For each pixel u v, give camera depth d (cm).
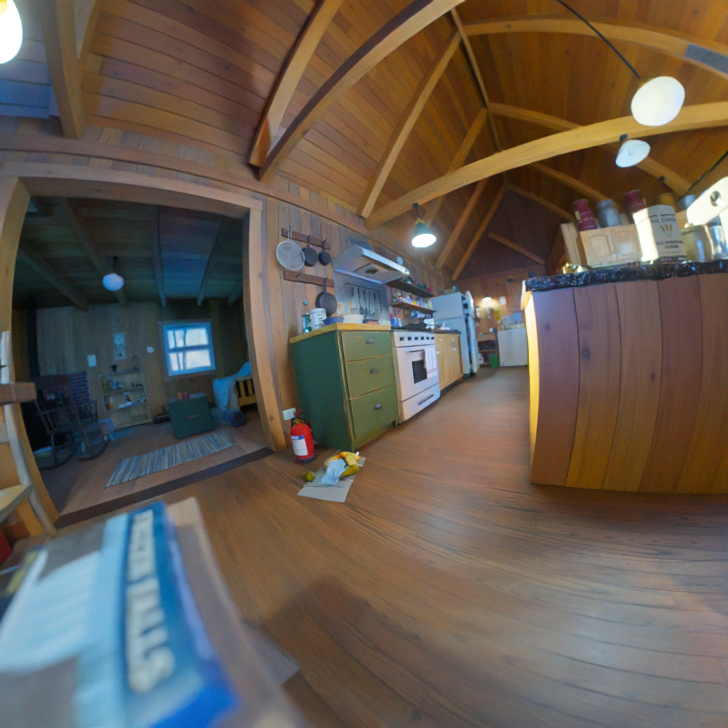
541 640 17.6
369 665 21.9
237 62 49.5
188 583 12.8
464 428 152.2
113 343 234.4
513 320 466.7
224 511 78.9
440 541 57.4
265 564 51.8
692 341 24.8
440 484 90.8
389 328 168.3
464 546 52.7
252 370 154.2
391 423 182.4
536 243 379.8
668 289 28.5
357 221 236.9
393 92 123.2
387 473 109.1
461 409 199.3
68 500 53.1
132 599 6.6
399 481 99.7
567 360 59.6
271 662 17.2
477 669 17.0
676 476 28.5
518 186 349.4
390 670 20.5
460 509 70.9
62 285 114.3
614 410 48.1
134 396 270.2
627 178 112.0
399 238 316.8
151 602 7.1
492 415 166.5
